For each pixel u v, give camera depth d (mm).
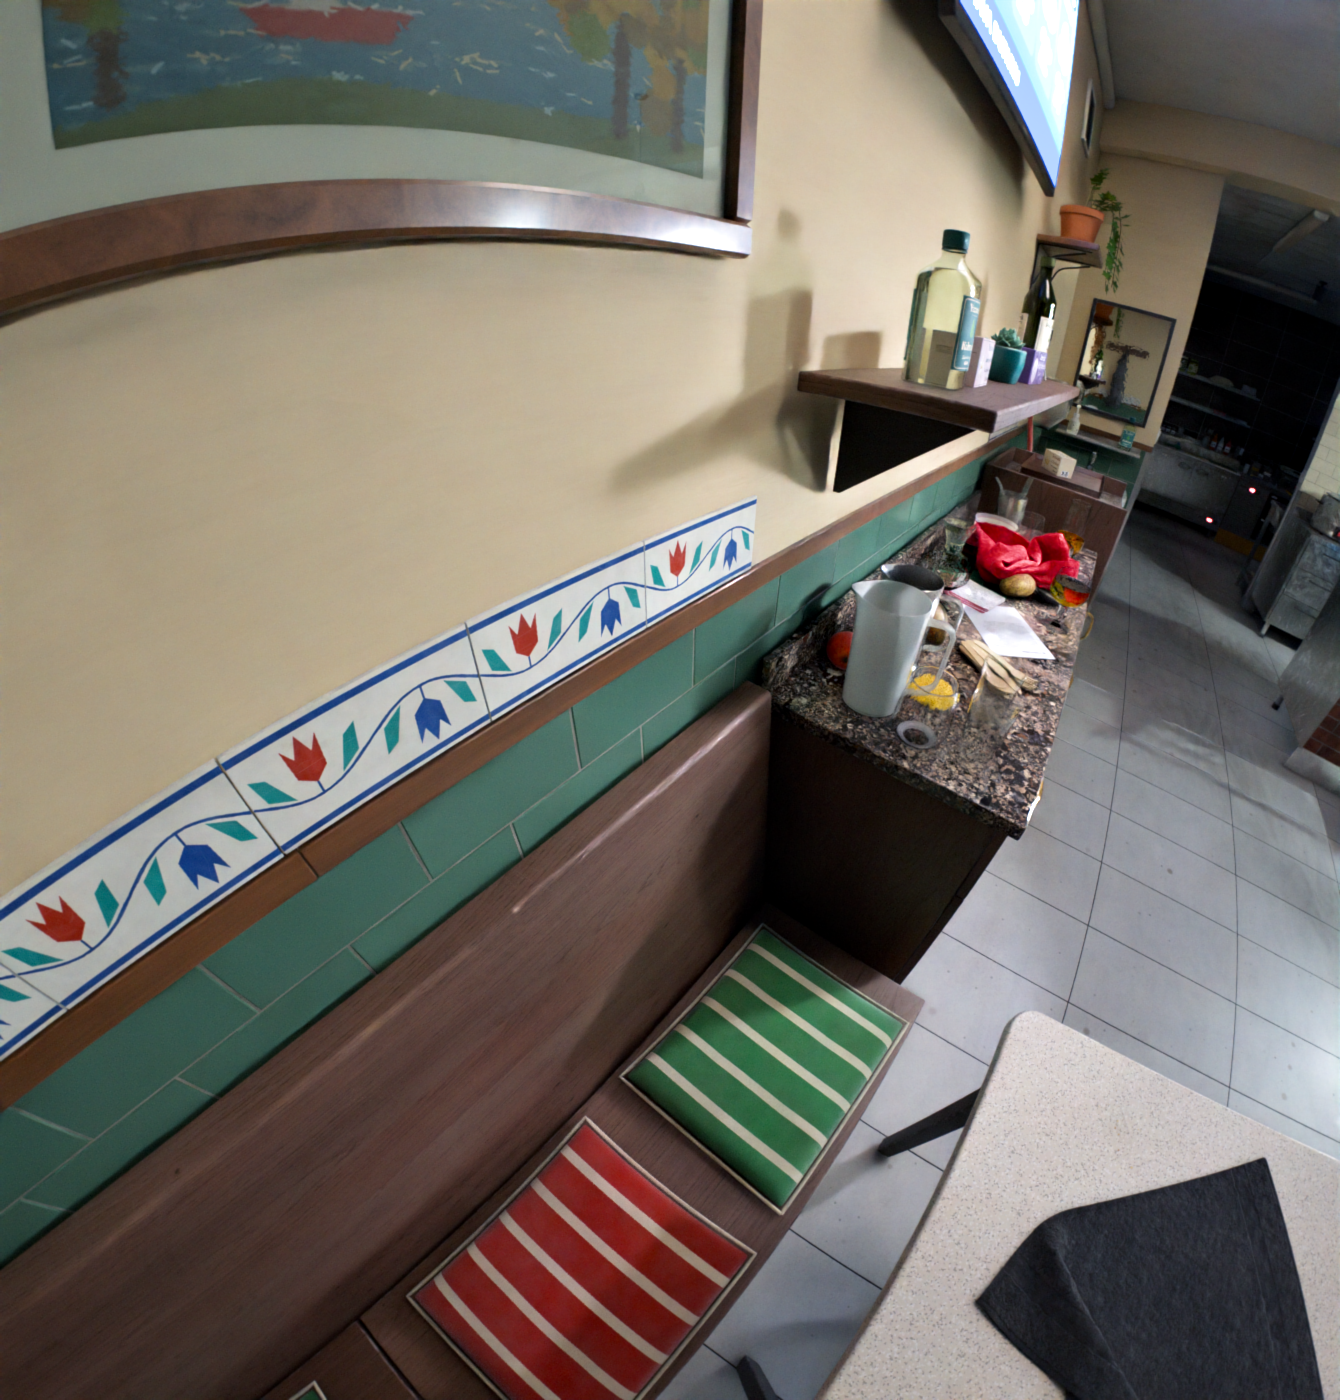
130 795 233
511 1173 684
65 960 207
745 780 839
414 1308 494
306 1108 359
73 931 210
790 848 1057
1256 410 4335
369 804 382
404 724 385
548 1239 578
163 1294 237
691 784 710
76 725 197
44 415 138
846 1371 318
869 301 661
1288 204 1648
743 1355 691
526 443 374
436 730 413
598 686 554
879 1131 1061
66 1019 208
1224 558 4505
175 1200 255
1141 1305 313
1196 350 4482
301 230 178
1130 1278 340
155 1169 262
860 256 594
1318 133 944
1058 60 648
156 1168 263
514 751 505
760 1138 714
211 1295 281
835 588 997
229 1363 294
